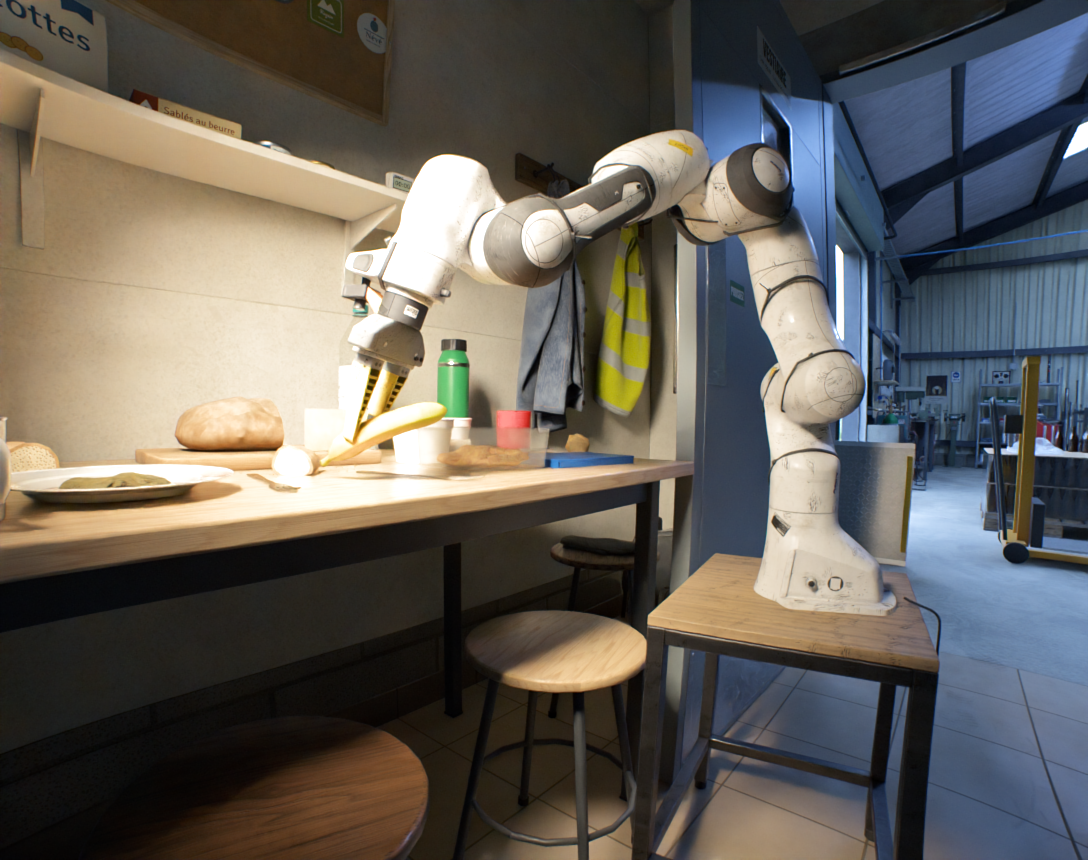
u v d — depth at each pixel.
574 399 1.808
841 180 4.618
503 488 0.684
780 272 0.816
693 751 1.103
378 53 1.306
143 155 0.891
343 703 1.340
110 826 0.448
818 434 0.875
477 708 1.538
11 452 0.592
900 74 1.810
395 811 0.489
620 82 2.189
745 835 1.011
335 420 0.957
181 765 0.533
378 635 1.418
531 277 0.626
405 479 0.737
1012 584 2.607
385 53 1.319
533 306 1.682
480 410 1.667
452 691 1.478
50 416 0.867
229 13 1.033
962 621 2.119
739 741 1.133
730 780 1.189
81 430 0.903
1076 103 6.294
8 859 0.851
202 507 0.477
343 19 1.223
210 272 1.061
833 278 2.000
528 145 1.772
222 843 0.433
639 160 0.714
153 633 1.002
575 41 1.945
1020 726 1.368
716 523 1.234
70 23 0.756
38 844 0.874
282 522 0.468
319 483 0.673
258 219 1.128
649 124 2.381
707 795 1.140
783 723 1.425
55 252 0.859
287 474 0.752
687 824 1.050
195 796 0.488
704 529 1.188
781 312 0.823
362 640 1.380
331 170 1.025
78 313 0.890
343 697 1.340
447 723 1.450
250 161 0.937
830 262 1.958
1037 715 1.422
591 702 1.581
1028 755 1.250
